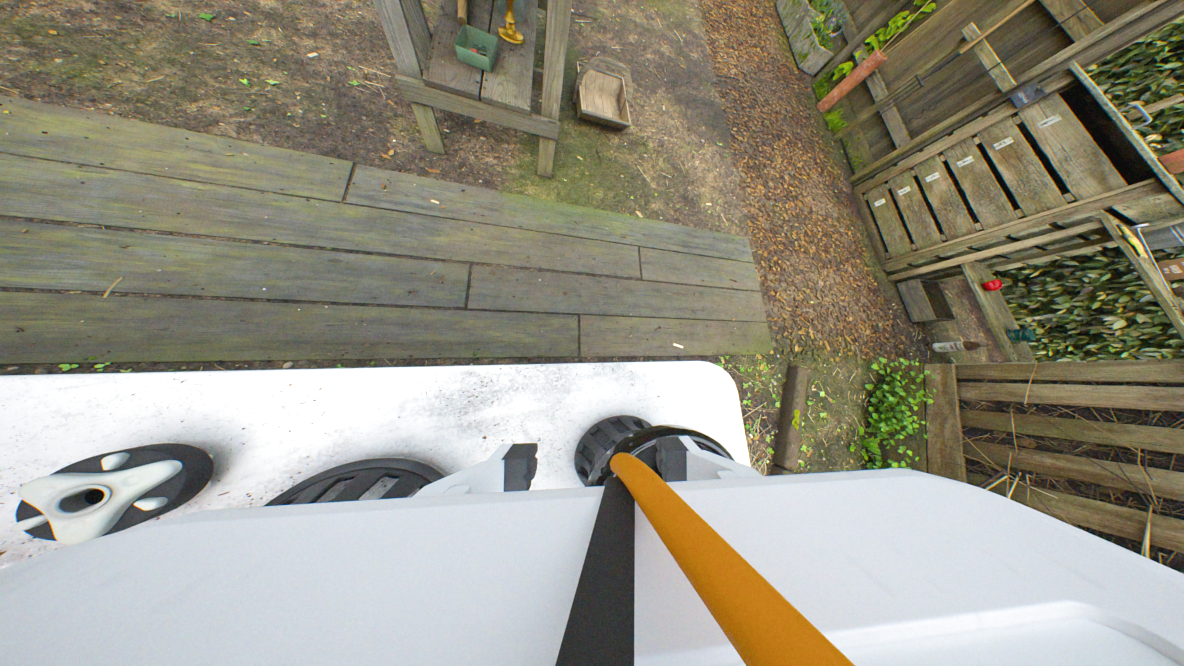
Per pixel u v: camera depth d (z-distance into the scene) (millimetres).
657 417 264
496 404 219
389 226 896
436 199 979
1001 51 1578
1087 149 1257
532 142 1200
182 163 758
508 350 911
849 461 1295
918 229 1794
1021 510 57
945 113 1784
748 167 1754
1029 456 1034
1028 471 1030
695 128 1666
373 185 918
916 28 1947
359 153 933
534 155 1184
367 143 950
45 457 140
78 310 616
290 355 718
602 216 1219
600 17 1669
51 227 640
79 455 144
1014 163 1447
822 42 2413
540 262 1047
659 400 270
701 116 1736
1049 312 2188
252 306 720
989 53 1507
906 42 1994
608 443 190
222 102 833
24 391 144
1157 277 1164
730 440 285
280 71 917
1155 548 782
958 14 1754
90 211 669
